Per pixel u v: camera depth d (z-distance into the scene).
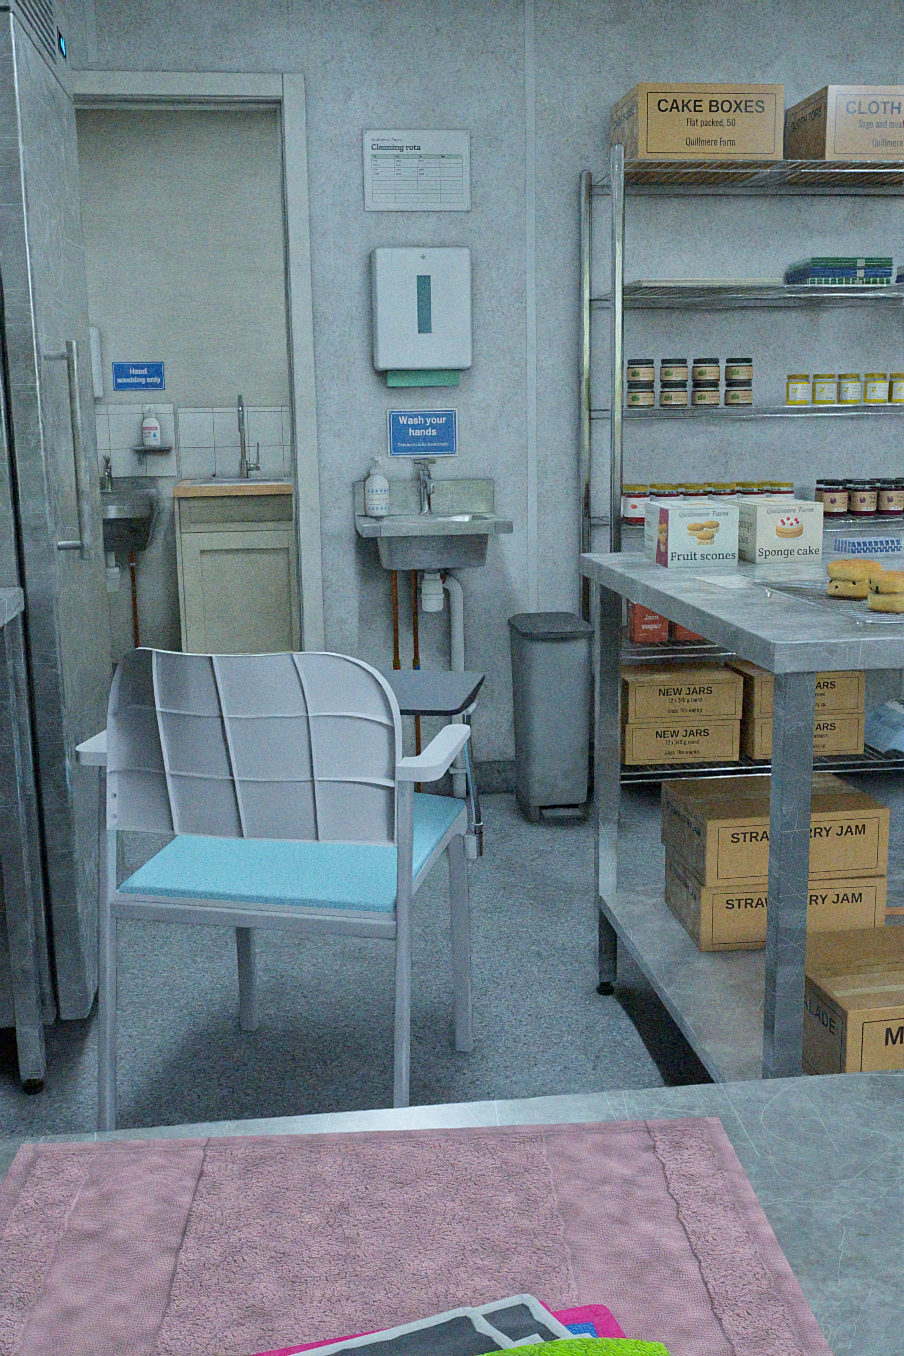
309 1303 0.411
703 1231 0.443
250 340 5.858
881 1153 0.496
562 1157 0.489
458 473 4.034
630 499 3.753
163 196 5.703
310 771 1.957
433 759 1.977
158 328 5.802
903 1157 0.493
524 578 4.120
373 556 4.050
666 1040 2.545
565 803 3.910
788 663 1.601
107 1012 2.097
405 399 3.973
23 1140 0.515
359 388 3.951
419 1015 2.670
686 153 3.578
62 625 2.332
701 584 2.126
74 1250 0.439
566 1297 0.411
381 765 1.975
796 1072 1.735
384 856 2.162
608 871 2.690
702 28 3.877
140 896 2.091
